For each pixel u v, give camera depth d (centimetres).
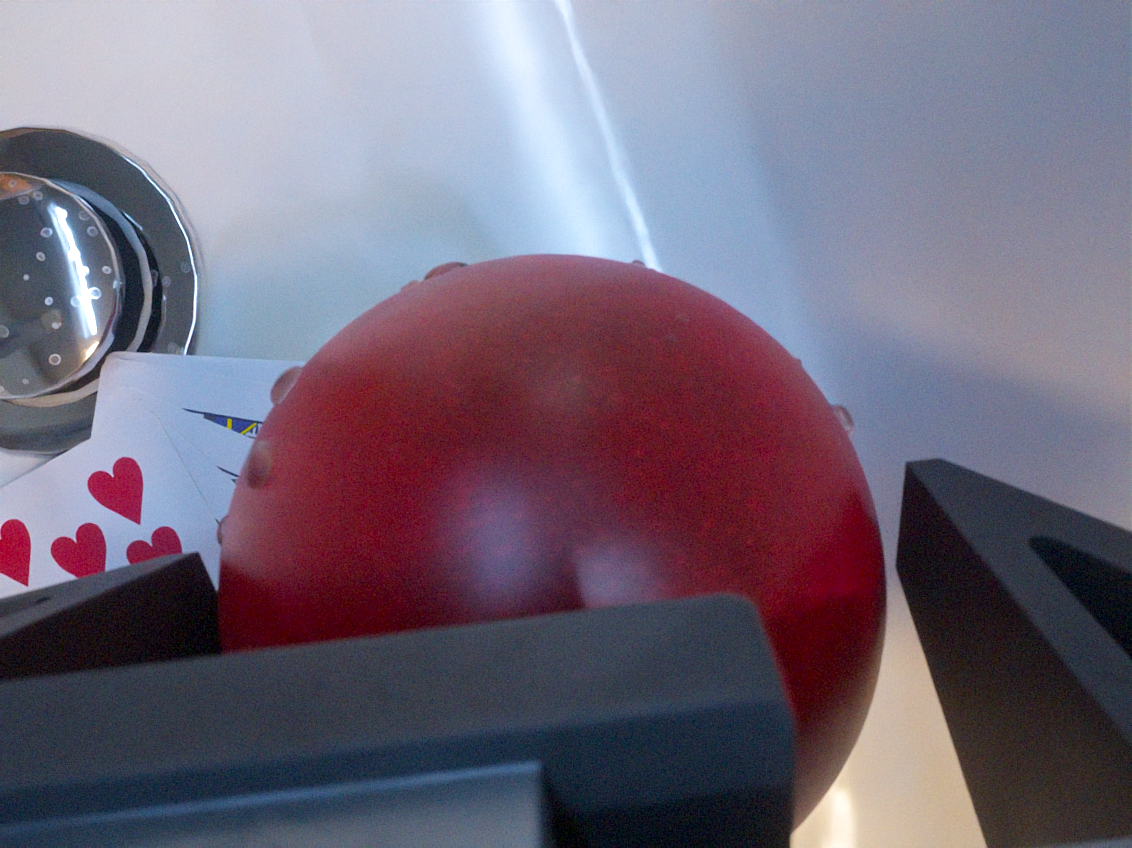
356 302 15.4
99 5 15.6
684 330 8.6
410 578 7.2
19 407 15.6
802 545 7.9
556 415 7.5
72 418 15.6
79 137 15.4
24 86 15.6
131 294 15.6
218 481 15.4
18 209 14.4
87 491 15.4
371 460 7.7
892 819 15.3
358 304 15.4
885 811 15.3
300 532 7.8
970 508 8.6
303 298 15.4
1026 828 7.7
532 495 7.2
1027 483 12.3
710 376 8.2
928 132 11.8
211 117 15.6
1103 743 6.3
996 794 8.3
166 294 15.5
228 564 8.9
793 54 13.7
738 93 14.4
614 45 15.1
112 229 15.6
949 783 14.9
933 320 12.8
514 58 15.3
